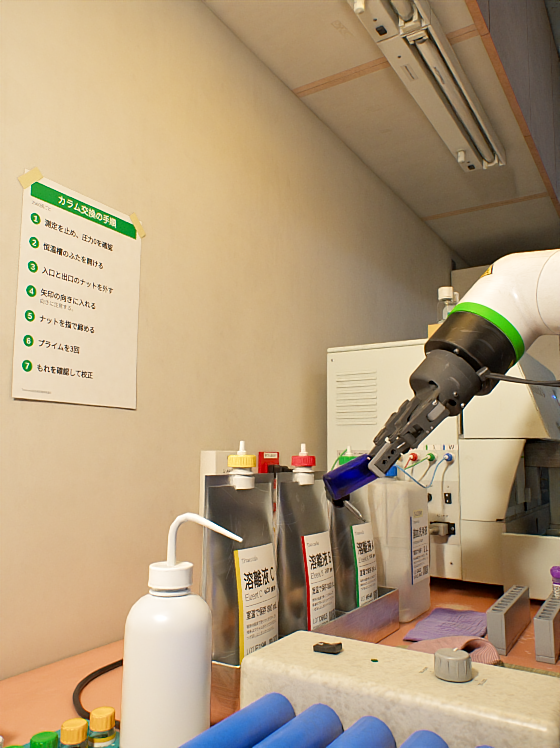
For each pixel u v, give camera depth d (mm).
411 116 1528
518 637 908
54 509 806
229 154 1197
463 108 1427
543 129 1778
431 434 1239
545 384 695
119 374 915
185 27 1105
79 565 835
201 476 1057
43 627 782
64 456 824
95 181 901
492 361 728
